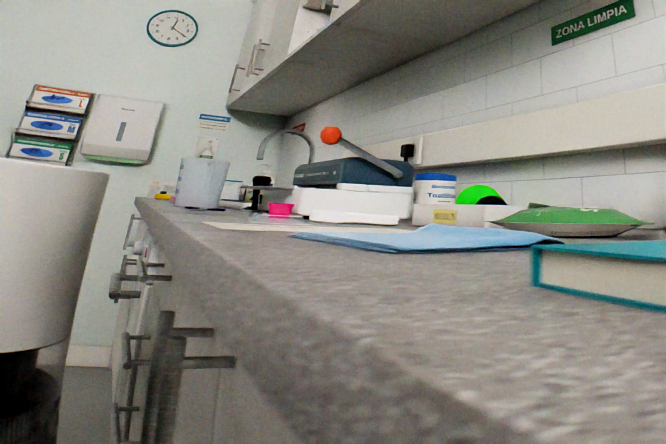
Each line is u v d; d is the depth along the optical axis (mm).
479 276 212
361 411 91
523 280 201
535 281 188
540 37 1123
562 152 895
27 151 2109
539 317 129
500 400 68
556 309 140
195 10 2844
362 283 181
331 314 125
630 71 876
